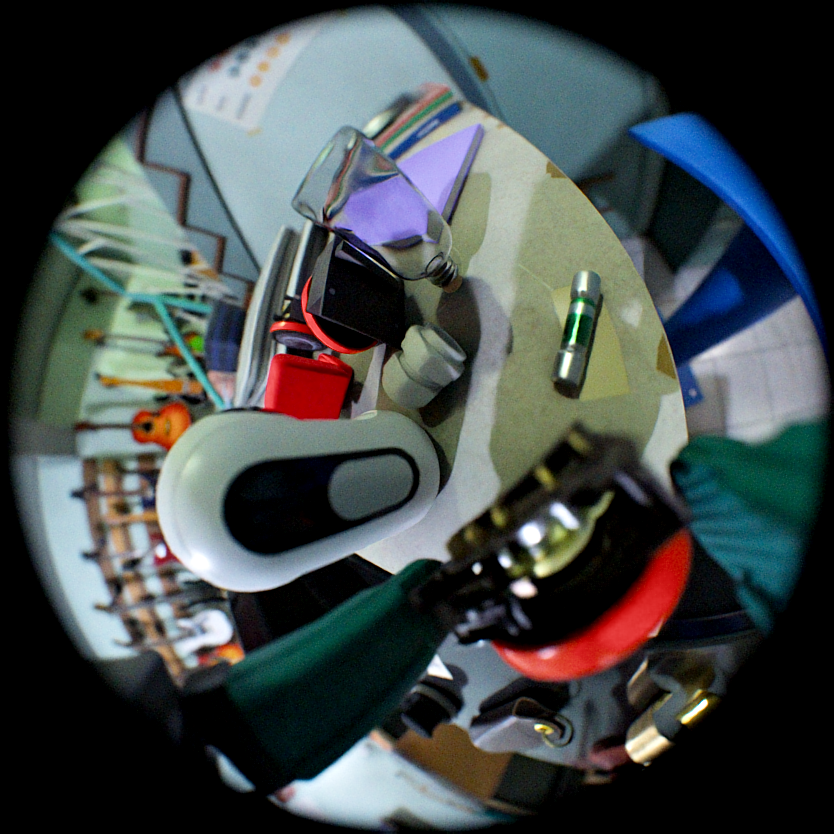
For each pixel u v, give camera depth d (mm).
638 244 491
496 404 99
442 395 121
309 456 57
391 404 149
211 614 713
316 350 231
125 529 521
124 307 558
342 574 227
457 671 109
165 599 496
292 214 479
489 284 101
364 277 109
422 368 90
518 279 90
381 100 176
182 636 460
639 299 54
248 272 651
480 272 104
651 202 297
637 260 515
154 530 714
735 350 263
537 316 85
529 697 66
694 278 345
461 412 112
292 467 52
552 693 58
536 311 85
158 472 796
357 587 204
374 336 115
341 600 237
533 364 88
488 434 102
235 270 609
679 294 414
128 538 520
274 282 254
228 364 533
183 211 248
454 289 113
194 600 659
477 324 106
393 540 144
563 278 75
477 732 60
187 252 677
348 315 99
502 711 64
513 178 83
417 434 106
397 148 158
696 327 183
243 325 480
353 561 207
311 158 303
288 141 228
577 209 64
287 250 268
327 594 271
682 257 320
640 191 280
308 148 269
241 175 265
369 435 82
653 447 53
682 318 214
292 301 160
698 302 155
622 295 58
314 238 262
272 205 415
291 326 168
